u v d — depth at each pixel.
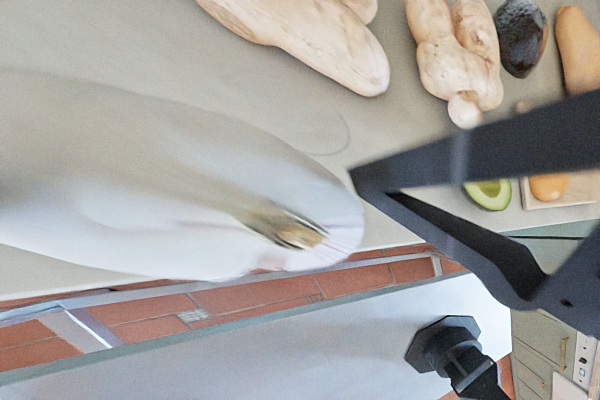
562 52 0.237
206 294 0.629
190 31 0.092
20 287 0.083
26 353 0.475
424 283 0.396
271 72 0.110
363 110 0.140
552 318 1.119
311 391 0.308
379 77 0.120
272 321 0.257
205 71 0.097
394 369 0.394
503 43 0.182
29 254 0.083
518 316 1.431
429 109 0.167
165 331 0.597
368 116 0.142
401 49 0.144
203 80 0.098
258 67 0.107
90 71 0.081
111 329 0.539
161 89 0.091
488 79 0.157
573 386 1.169
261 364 0.260
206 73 0.098
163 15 0.087
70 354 0.511
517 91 0.220
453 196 0.203
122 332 0.551
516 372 1.854
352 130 0.139
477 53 0.149
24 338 0.469
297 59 0.115
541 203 0.280
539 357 1.402
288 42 0.099
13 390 0.163
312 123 0.125
